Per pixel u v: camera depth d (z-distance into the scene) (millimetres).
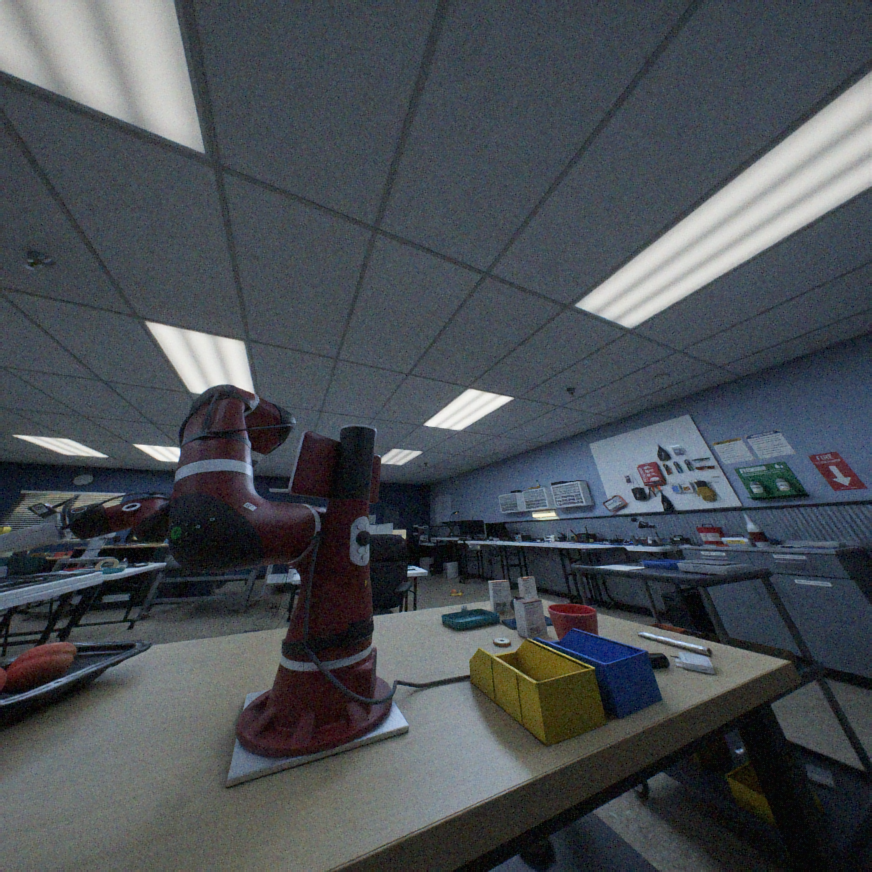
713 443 2830
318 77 902
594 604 3191
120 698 481
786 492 2281
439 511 7676
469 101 958
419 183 1180
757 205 1281
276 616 3212
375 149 1073
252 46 842
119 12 783
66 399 2951
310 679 400
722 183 1195
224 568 408
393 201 1242
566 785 319
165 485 6049
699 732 415
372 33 824
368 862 238
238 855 242
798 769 498
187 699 475
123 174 1133
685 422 3064
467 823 273
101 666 508
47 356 2252
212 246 1421
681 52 867
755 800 769
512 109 978
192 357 2294
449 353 2306
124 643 618
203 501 421
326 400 3078
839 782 868
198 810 282
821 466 2212
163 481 6068
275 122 998
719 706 451
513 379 2720
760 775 507
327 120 996
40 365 2367
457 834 267
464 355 2336
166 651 676
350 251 1459
